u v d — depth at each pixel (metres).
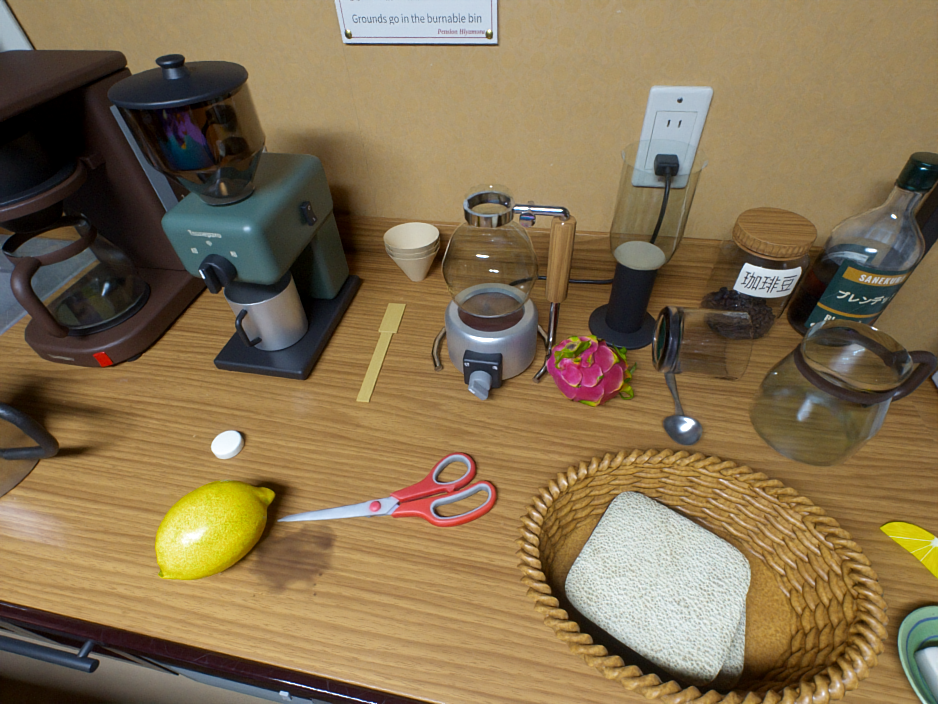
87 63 0.529
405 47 0.580
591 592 0.371
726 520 0.432
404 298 0.702
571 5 0.519
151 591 0.428
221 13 0.593
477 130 0.633
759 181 0.610
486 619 0.401
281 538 0.457
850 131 0.552
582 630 0.387
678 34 0.519
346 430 0.542
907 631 0.367
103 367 0.628
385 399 0.571
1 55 0.570
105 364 0.612
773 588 0.403
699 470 0.417
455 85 0.599
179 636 0.402
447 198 0.712
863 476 0.476
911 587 0.404
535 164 0.650
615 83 0.563
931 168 0.462
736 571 0.377
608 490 0.436
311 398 0.577
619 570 0.381
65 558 0.452
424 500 0.467
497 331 0.544
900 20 0.477
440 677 0.374
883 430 0.512
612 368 0.503
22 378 0.620
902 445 0.499
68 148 0.586
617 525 0.407
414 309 0.684
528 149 0.638
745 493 0.409
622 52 0.540
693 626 0.351
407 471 0.502
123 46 0.645
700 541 0.395
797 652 0.359
